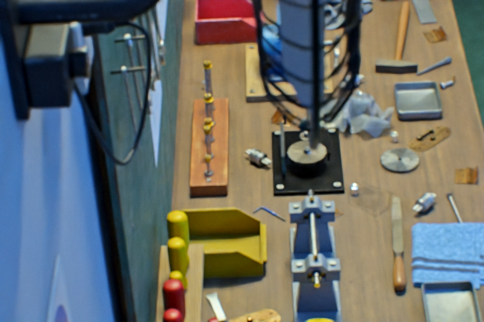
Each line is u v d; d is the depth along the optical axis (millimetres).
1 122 1176
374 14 3398
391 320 2522
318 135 1070
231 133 3022
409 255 2665
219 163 2886
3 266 1159
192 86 3181
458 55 3228
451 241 2670
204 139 2958
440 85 3118
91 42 1511
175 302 2057
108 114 1671
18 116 1237
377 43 3289
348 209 2788
